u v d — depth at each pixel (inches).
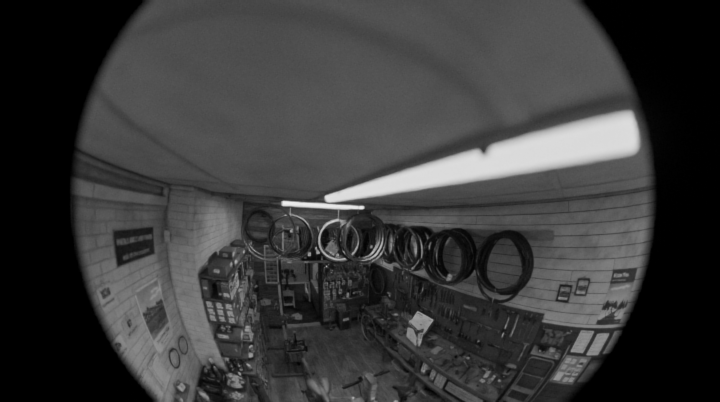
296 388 61.44
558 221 41.72
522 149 8.25
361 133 12.70
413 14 3.28
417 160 17.81
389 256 125.11
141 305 13.92
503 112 7.30
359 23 3.82
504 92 5.75
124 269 11.73
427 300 102.10
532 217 53.56
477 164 11.70
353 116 10.29
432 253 99.26
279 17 3.31
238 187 45.48
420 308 106.11
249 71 5.59
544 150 6.87
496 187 31.18
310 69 6.15
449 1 2.58
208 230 57.57
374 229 162.52
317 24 3.90
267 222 138.00
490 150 10.54
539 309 39.60
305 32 4.18
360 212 176.91
